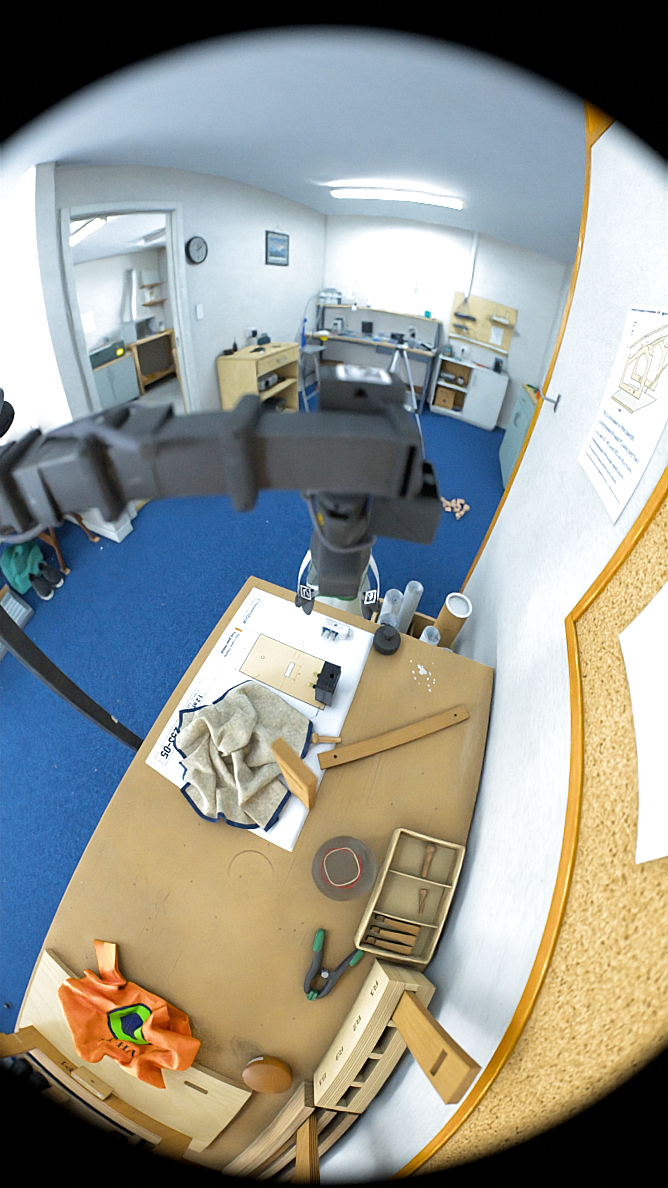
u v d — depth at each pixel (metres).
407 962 0.301
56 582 1.631
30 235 0.398
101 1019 0.147
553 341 2.348
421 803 0.463
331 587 0.304
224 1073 0.144
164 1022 0.182
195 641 1.501
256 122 0.433
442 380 3.390
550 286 2.014
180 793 0.452
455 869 0.376
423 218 2.000
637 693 0.186
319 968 0.296
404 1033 0.155
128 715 1.245
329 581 0.290
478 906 0.296
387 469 0.150
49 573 1.631
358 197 1.662
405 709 0.564
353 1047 0.166
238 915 0.344
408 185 1.214
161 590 1.682
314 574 1.316
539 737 0.362
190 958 0.286
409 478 0.159
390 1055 0.152
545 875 0.216
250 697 0.561
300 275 2.638
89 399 1.354
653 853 0.097
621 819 0.150
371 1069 0.139
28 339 0.887
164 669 1.399
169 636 1.508
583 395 0.407
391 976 0.245
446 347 2.983
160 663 1.416
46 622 1.496
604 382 0.323
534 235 1.373
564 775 0.272
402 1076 0.126
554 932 0.142
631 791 0.154
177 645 1.481
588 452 0.385
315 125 0.503
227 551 1.880
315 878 0.390
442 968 0.268
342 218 2.335
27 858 0.741
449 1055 0.087
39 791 0.948
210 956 0.295
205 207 1.180
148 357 4.208
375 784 0.483
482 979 0.188
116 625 1.524
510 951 0.186
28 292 0.659
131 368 3.457
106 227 1.327
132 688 1.325
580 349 0.406
